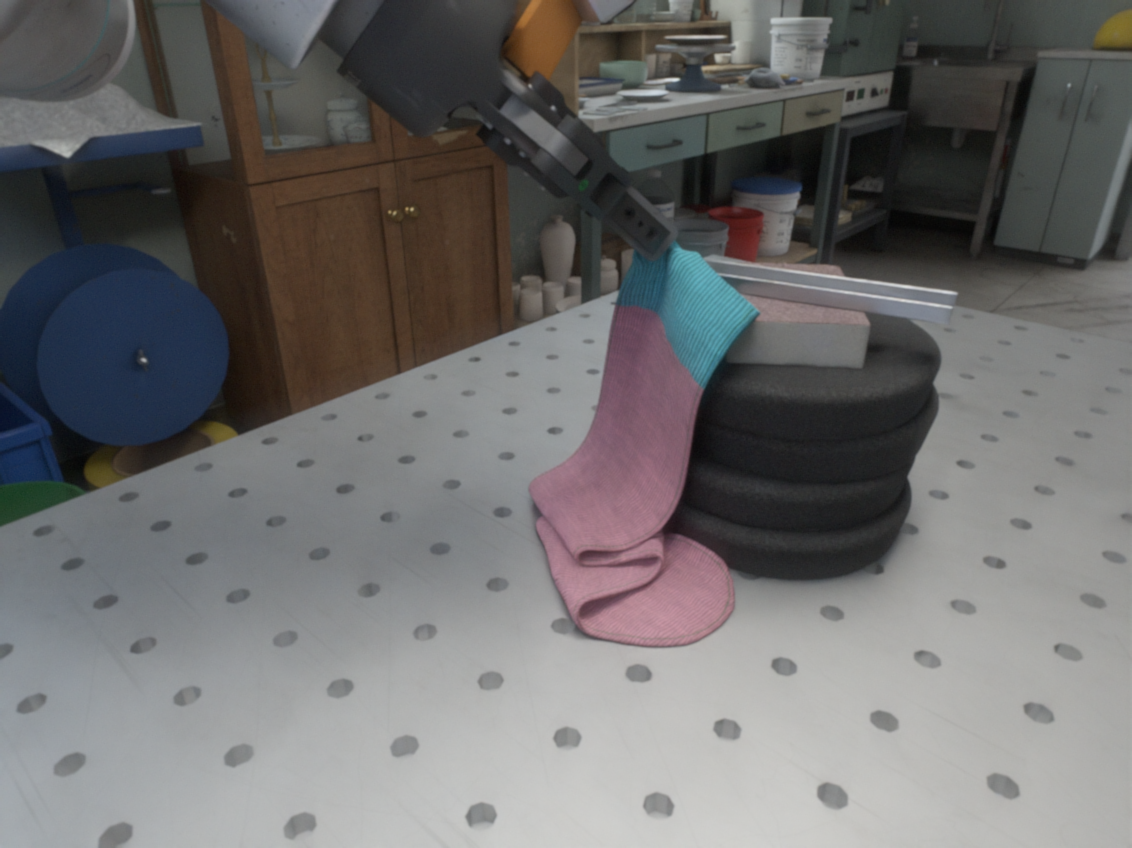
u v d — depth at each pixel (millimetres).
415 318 2076
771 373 406
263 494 529
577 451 515
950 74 3379
